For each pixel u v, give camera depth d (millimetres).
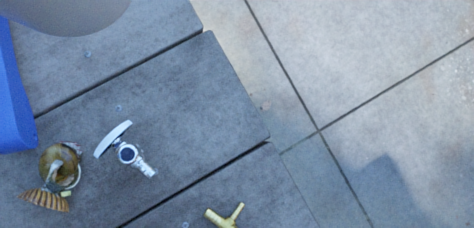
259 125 380
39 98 350
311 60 1240
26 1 61
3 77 310
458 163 1300
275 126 1207
